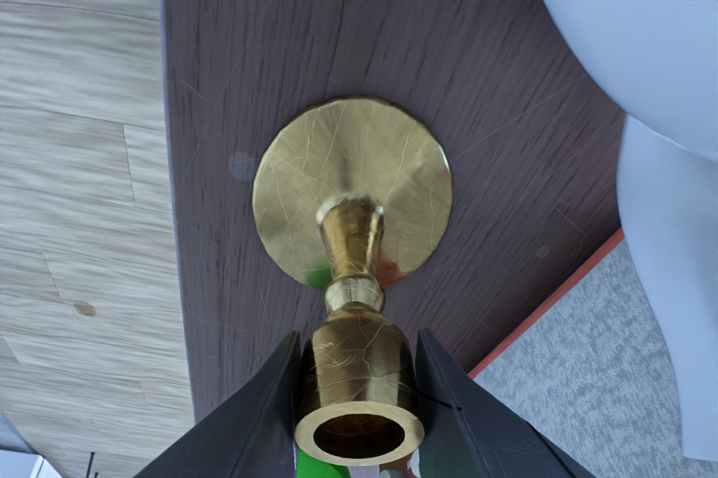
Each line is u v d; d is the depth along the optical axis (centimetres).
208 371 24.7
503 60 10.8
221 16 10.1
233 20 10.2
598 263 15.0
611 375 13.7
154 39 61.5
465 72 11.1
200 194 14.8
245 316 20.5
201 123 12.6
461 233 16.0
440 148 12.8
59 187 84.7
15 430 189.6
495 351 20.7
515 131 12.5
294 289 18.9
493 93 11.6
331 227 13.5
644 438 12.1
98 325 124.3
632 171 9.0
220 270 18.0
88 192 86.0
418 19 10.1
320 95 11.9
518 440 6.1
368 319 9.5
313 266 16.8
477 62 10.9
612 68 5.8
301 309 20.0
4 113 70.3
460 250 16.7
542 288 18.2
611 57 5.5
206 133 12.9
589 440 14.1
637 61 5.1
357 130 12.2
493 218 15.3
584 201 14.4
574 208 14.7
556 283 17.9
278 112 12.3
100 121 73.0
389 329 9.6
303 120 12.2
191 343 22.4
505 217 15.3
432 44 10.6
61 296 113.6
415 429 9.0
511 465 5.7
